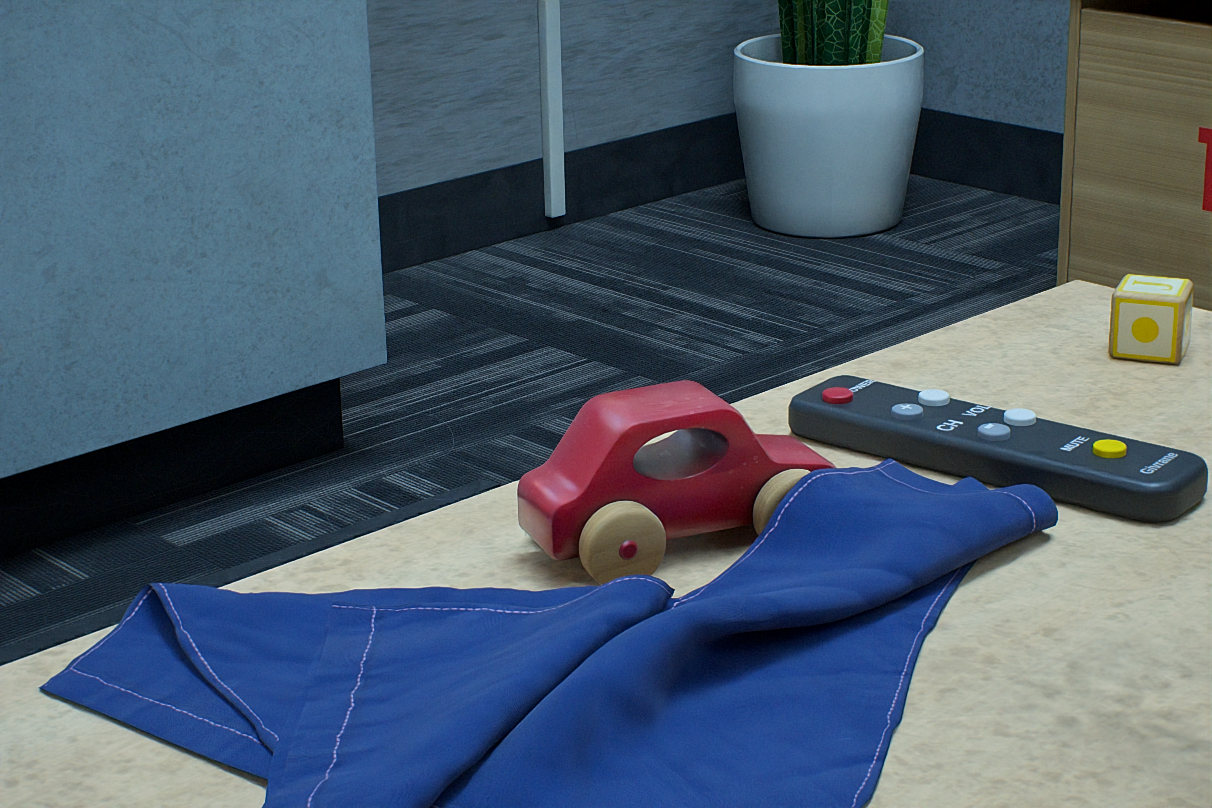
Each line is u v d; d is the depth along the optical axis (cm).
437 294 272.6
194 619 79.5
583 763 70.1
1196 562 85.2
